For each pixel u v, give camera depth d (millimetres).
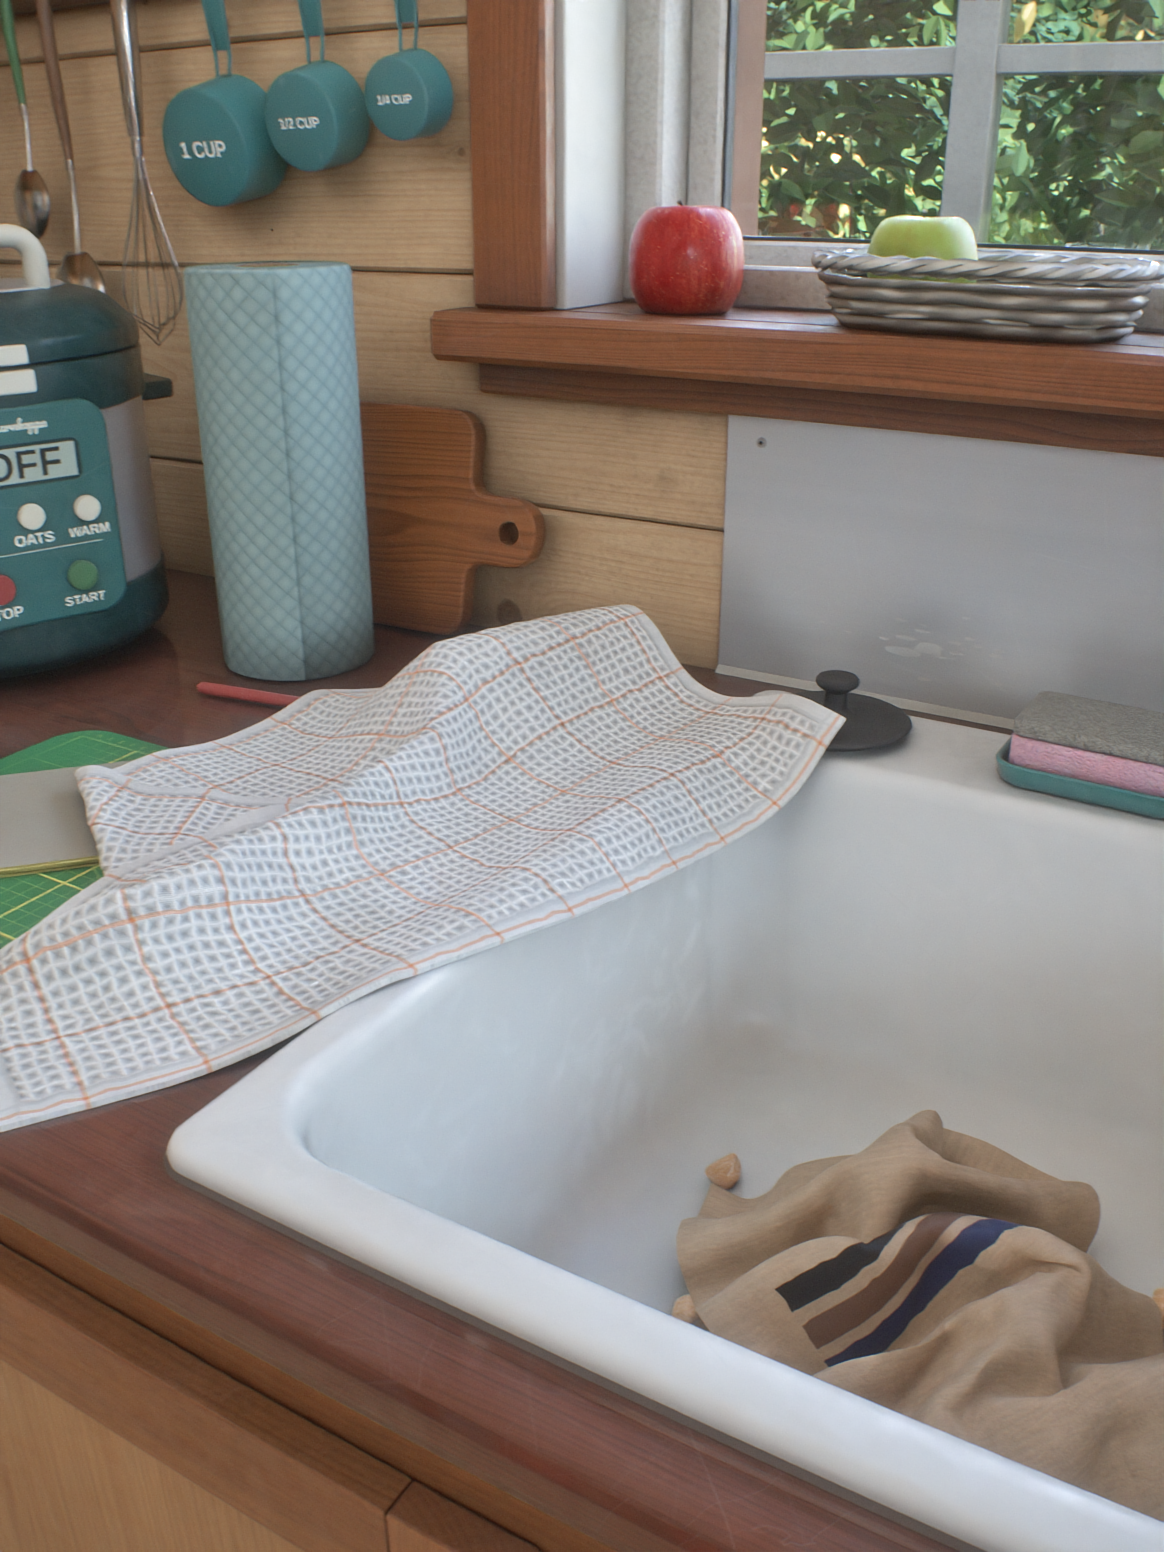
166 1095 524
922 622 882
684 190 988
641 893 743
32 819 729
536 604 1041
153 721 887
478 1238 440
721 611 956
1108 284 729
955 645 876
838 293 810
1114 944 740
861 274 871
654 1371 390
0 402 860
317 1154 521
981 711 883
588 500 984
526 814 749
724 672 969
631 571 987
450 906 641
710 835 758
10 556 895
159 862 657
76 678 965
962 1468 357
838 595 906
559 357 897
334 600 945
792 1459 367
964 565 854
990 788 763
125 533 969
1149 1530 338
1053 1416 527
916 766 792
